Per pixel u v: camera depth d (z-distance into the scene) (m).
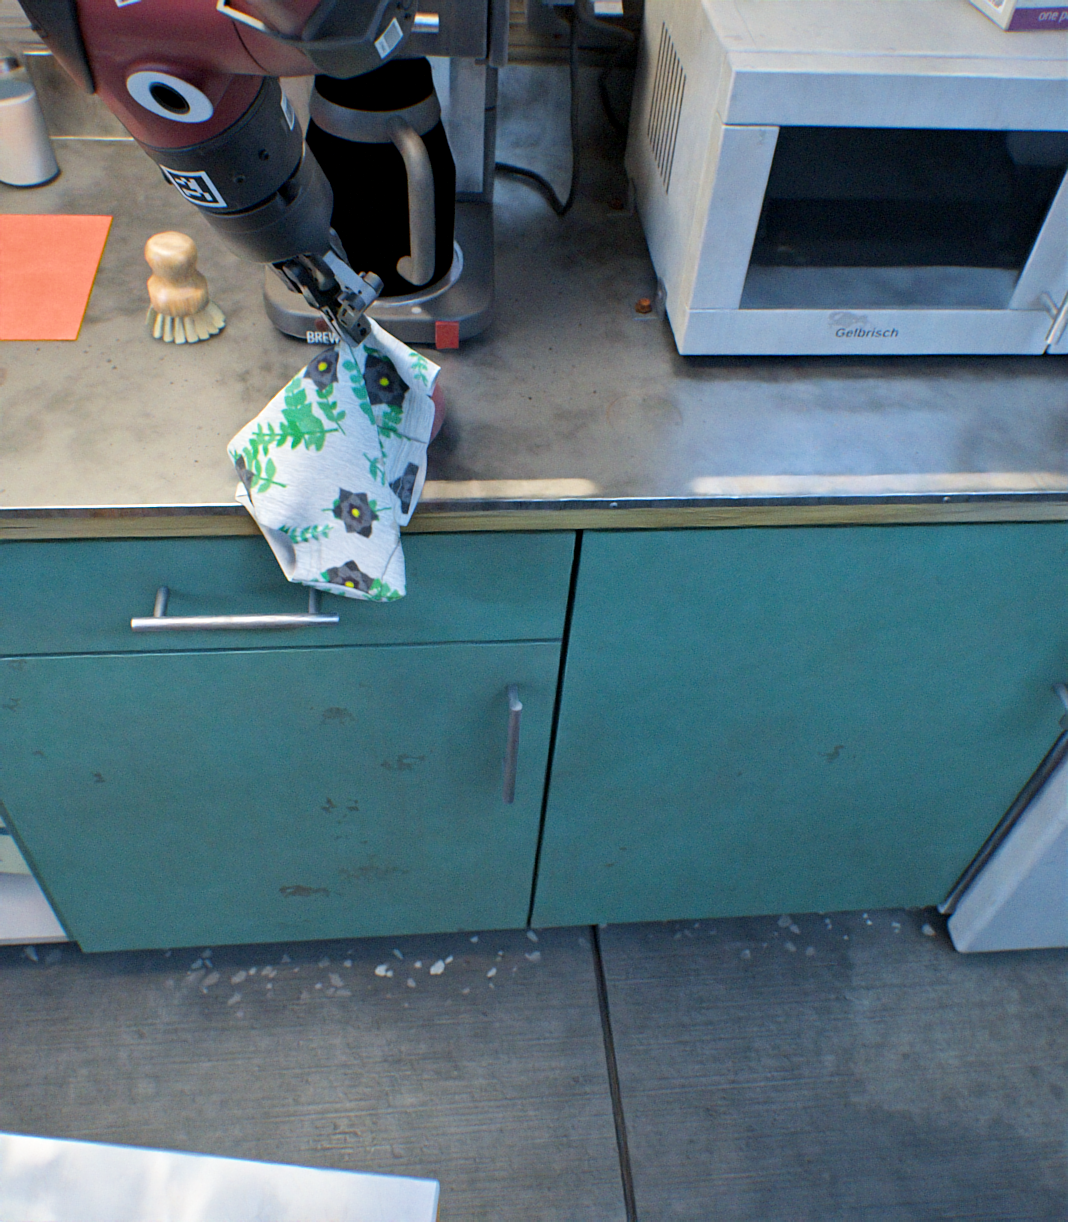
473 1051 1.499
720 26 0.871
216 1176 0.549
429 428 0.867
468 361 1.015
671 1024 1.540
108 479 0.885
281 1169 0.553
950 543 1.015
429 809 1.272
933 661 1.146
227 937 1.462
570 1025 1.530
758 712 1.187
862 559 1.020
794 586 1.040
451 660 1.076
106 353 0.990
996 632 1.119
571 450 0.942
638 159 1.169
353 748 1.171
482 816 1.294
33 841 1.249
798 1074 1.505
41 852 1.268
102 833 1.250
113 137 1.242
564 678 1.114
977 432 0.992
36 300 1.034
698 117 0.928
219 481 0.891
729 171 0.886
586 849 1.372
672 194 1.025
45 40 0.535
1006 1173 1.438
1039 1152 1.458
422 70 0.947
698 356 1.041
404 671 1.083
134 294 1.051
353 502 0.861
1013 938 1.561
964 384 1.038
